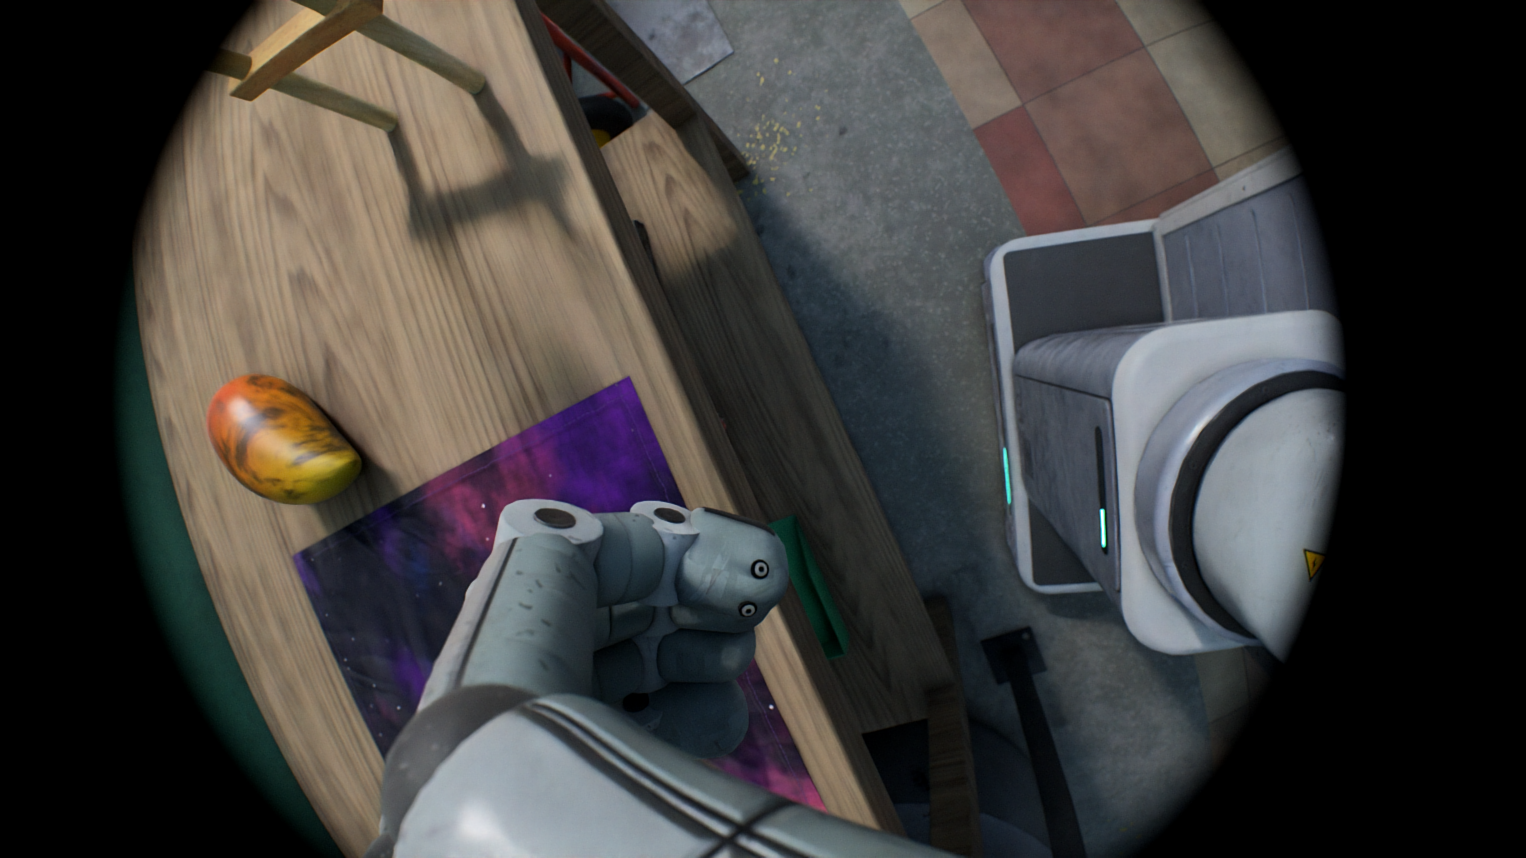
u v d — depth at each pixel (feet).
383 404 1.016
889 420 3.364
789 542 2.606
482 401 0.935
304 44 0.643
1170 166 2.732
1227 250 1.744
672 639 0.417
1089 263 2.425
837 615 2.529
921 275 3.229
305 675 1.213
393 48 0.715
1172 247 2.173
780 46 3.358
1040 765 2.223
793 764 0.809
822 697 0.803
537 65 0.848
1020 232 3.032
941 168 3.135
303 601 1.175
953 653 2.717
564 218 0.851
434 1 0.904
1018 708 2.670
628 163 2.701
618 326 0.838
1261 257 1.534
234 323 1.173
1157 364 1.161
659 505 0.350
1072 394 1.557
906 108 3.161
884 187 3.248
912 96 3.143
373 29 0.666
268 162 1.090
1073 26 2.809
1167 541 1.046
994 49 2.967
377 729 1.131
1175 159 2.718
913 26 3.095
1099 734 3.097
